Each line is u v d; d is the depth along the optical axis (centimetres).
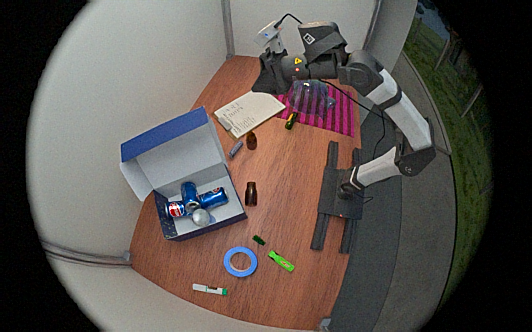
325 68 29.0
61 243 21.5
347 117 91.0
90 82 30.1
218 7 77.4
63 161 26.3
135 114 55.7
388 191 147.7
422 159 27.8
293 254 62.4
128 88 47.7
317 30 23.2
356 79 25.9
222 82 104.5
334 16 72.6
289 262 60.9
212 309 51.1
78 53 20.2
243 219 68.2
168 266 58.8
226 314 50.2
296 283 56.8
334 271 58.0
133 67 45.9
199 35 75.6
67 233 25.8
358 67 24.3
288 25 88.4
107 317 14.0
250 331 40.5
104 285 27.3
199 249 63.1
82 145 33.8
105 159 45.3
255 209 70.8
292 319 48.9
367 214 139.3
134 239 62.8
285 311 51.0
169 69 66.1
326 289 54.6
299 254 62.3
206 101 97.2
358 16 65.9
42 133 16.0
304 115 91.1
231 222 64.6
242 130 86.7
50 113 17.8
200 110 50.0
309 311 50.3
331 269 58.5
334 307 102.5
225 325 41.2
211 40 88.6
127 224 59.9
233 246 64.1
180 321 33.3
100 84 34.5
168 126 48.1
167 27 51.8
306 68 31.3
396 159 35.3
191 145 59.2
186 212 63.8
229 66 112.5
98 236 41.6
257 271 59.5
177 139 56.6
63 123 24.1
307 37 25.1
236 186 75.1
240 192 74.0
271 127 88.2
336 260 60.1
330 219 68.1
